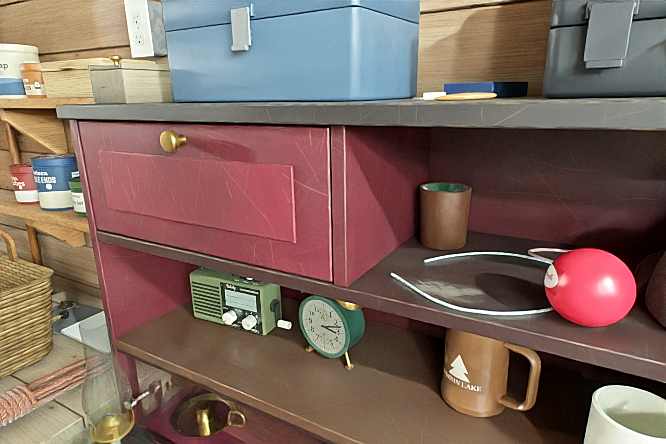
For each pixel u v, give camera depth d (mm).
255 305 790
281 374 699
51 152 1321
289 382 679
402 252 622
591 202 615
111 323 805
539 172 639
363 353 750
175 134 567
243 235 577
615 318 392
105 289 786
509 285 511
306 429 605
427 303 471
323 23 502
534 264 570
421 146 675
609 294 382
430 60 689
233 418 917
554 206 641
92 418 894
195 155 586
